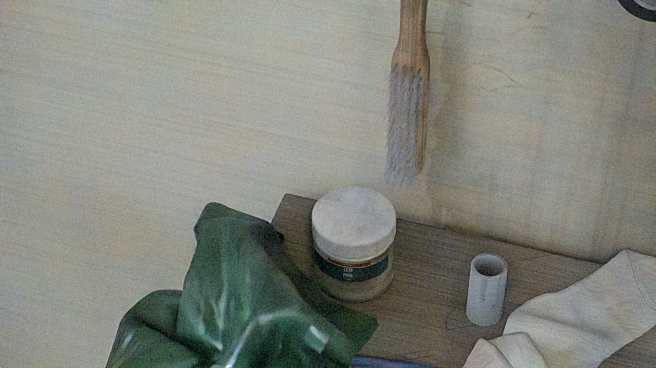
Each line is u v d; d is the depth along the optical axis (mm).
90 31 1345
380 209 1260
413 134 1241
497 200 1330
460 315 1270
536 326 1245
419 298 1283
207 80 1341
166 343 1217
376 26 1244
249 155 1387
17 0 1347
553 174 1291
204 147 1398
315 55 1285
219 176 1417
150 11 1308
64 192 1500
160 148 1416
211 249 1229
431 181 1339
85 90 1396
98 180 1472
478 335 1255
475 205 1342
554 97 1236
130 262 1539
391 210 1260
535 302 1277
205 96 1355
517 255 1319
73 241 1546
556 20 1185
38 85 1411
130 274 1552
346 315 1266
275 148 1371
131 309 1263
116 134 1422
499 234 1357
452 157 1313
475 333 1256
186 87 1355
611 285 1291
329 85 1302
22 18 1360
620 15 1163
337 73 1290
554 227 1331
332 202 1266
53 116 1432
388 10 1230
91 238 1533
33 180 1502
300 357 1180
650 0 1104
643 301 1278
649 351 1243
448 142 1303
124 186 1466
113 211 1496
